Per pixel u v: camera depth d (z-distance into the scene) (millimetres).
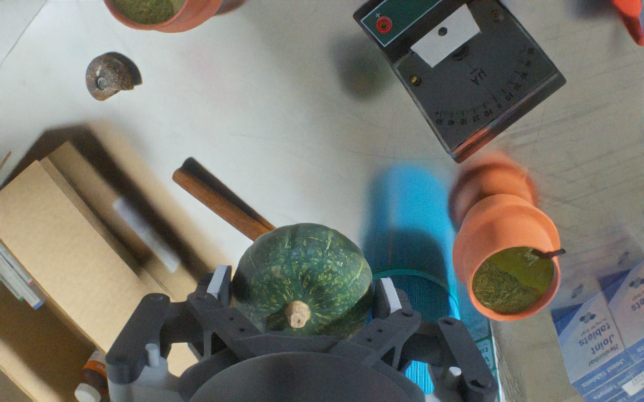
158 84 463
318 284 239
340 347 171
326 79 439
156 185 515
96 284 471
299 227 253
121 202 532
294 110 457
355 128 456
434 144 451
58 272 447
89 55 458
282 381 120
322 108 452
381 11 387
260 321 244
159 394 158
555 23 384
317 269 238
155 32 440
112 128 492
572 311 510
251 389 119
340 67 433
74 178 528
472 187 465
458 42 352
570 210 459
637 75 388
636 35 372
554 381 563
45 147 515
